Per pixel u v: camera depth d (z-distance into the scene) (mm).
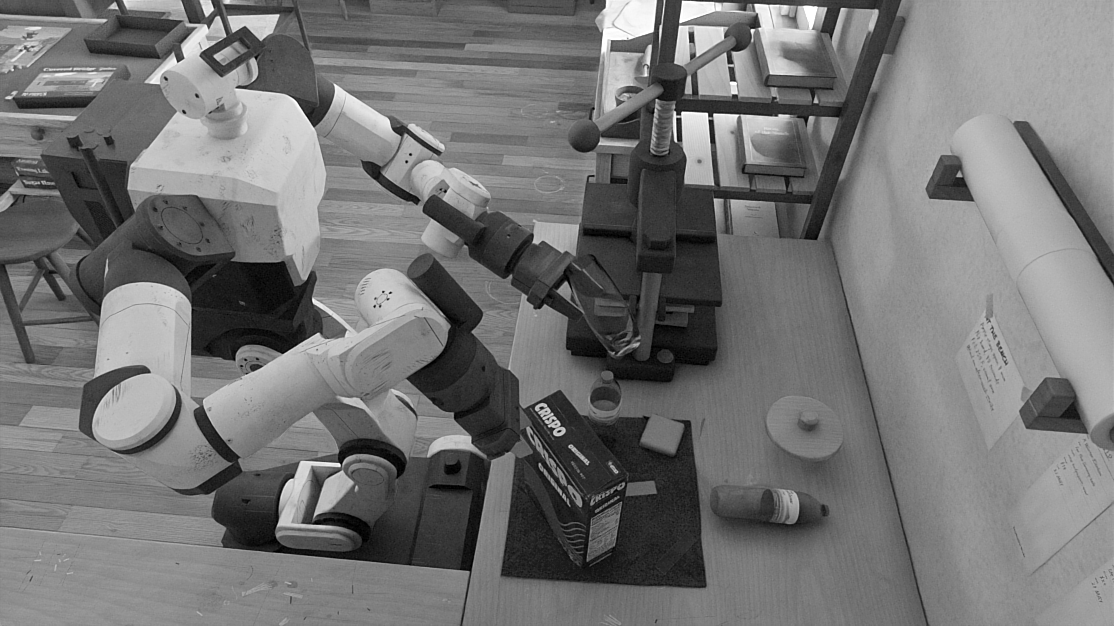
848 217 1454
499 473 1152
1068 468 729
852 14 1523
